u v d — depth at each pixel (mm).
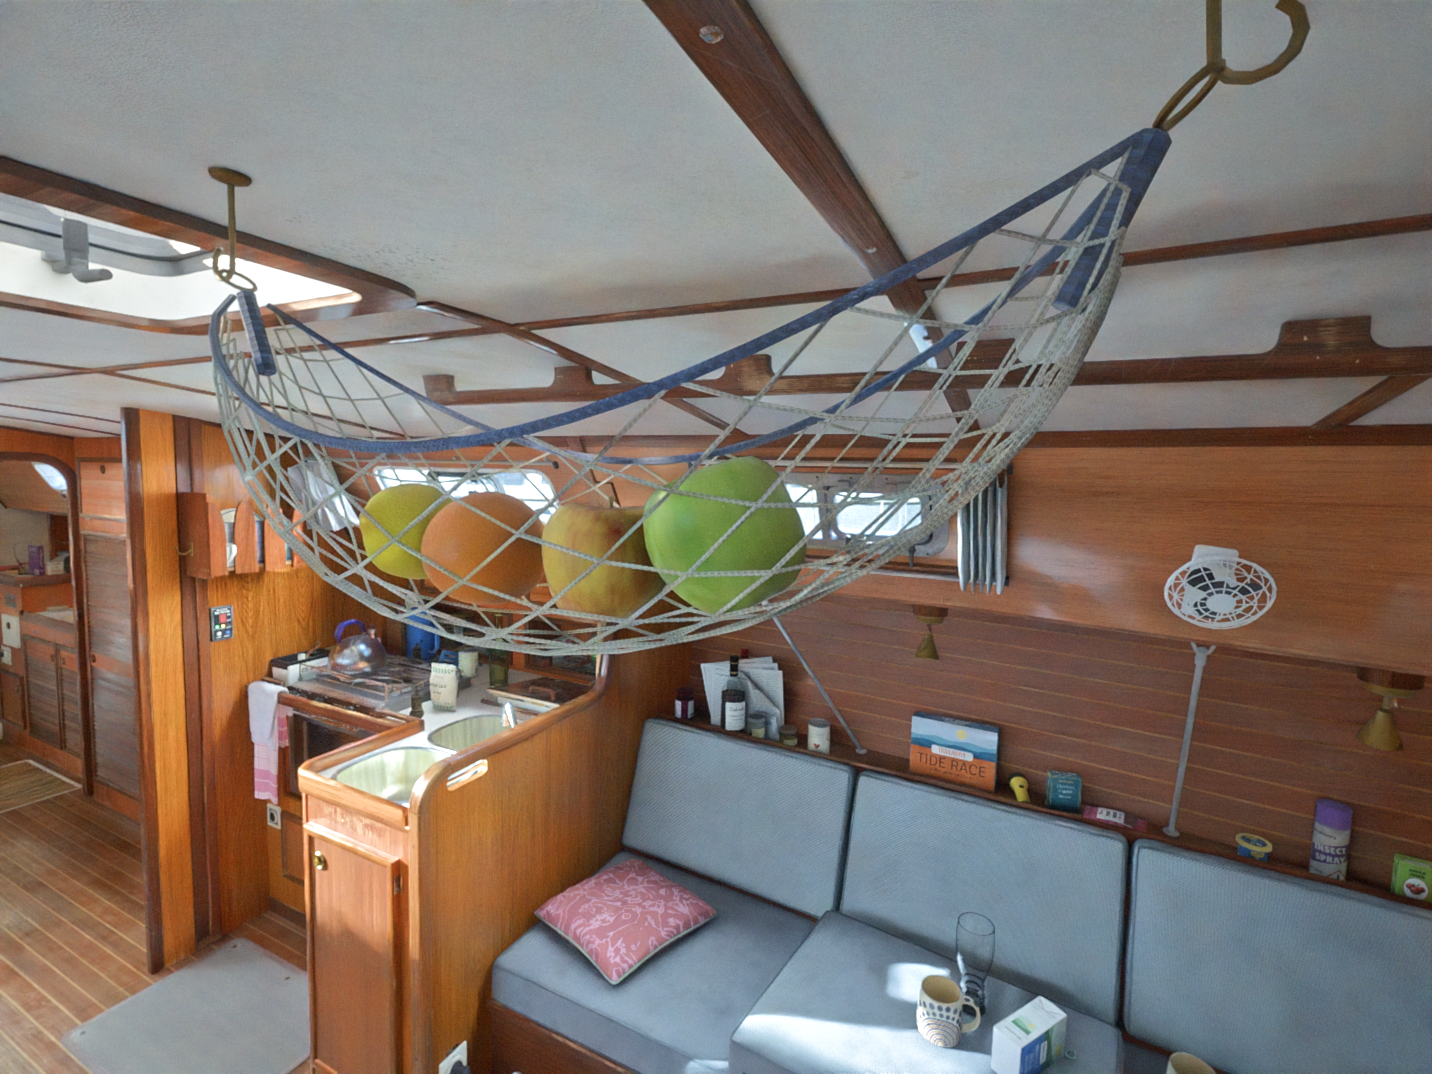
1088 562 1457
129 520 2110
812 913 1958
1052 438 1343
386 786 1970
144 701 2168
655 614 2444
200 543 2207
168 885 2260
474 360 1156
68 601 4020
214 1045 1969
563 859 2038
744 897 2059
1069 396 1083
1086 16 289
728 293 741
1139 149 225
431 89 358
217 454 2325
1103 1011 1587
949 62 323
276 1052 1951
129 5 298
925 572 1683
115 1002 2120
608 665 2176
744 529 270
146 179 481
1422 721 1583
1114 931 1615
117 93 369
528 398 1182
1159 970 1553
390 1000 1605
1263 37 300
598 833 2198
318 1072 1798
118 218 527
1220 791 1779
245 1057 1932
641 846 2269
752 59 317
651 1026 1566
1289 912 1474
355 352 1159
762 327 865
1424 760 1573
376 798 1608
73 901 2600
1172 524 1311
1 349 1249
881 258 596
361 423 2051
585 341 989
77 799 3383
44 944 2366
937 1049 1381
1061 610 1564
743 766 2157
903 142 401
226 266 883
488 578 355
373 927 1629
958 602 1725
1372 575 1168
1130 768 1899
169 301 944
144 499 2136
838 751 2295
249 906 2512
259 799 2522
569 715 2003
